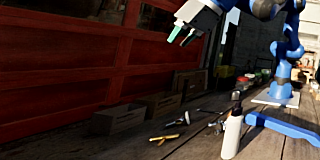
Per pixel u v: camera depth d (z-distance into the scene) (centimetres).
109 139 117.4
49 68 112.5
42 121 112.5
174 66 223.8
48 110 115.0
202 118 47.7
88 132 121.5
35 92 108.0
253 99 70.5
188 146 34.3
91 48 133.2
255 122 47.9
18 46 98.8
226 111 55.8
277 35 361.7
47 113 114.8
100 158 27.7
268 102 69.8
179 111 179.2
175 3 210.0
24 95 103.8
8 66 96.5
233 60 349.9
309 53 358.0
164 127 40.0
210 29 34.9
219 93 266.9
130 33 160.5
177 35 29.4
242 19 358.8
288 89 81.2
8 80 96.7
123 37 154.8
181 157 30.8
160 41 196.1
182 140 36.0
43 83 110.3
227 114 53.1
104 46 141.8
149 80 190.2
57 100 118.7
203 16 31.5
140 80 179.2
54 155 96.4
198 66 277.2
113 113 136.2
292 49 79.0
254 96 78.1
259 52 357.5
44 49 109.0
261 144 39.1
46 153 96.9
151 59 188.5
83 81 131.5
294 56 80.6
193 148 33.9
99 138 116.8
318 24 382.5
